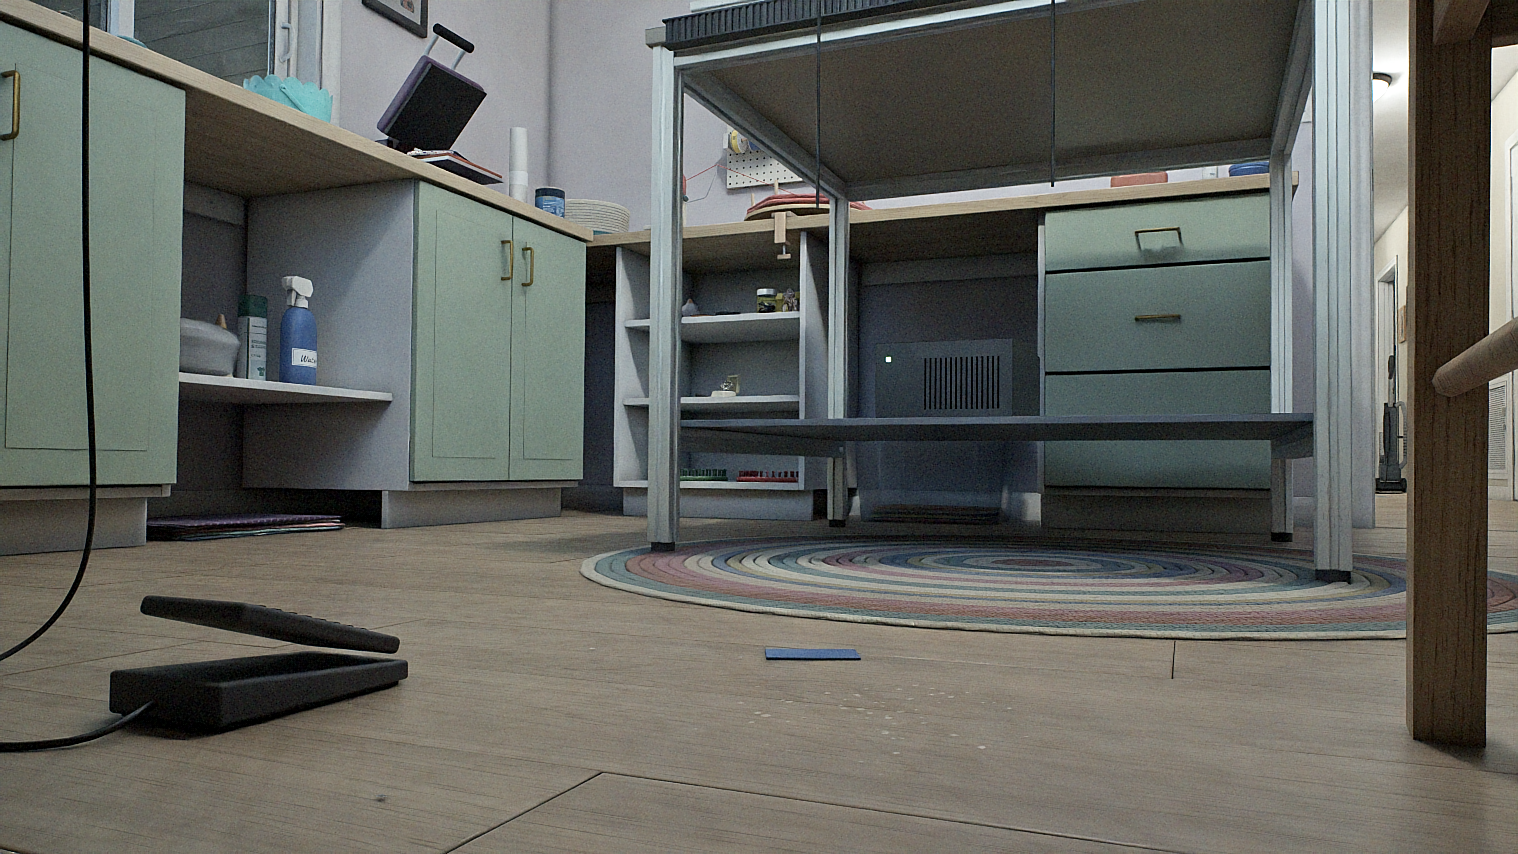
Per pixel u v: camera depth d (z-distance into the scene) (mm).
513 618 1002
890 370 2005
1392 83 5989
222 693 563
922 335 3288
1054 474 2599
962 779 493
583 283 3037
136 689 585
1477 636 558
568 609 1069
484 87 3504
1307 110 2878
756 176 3497
